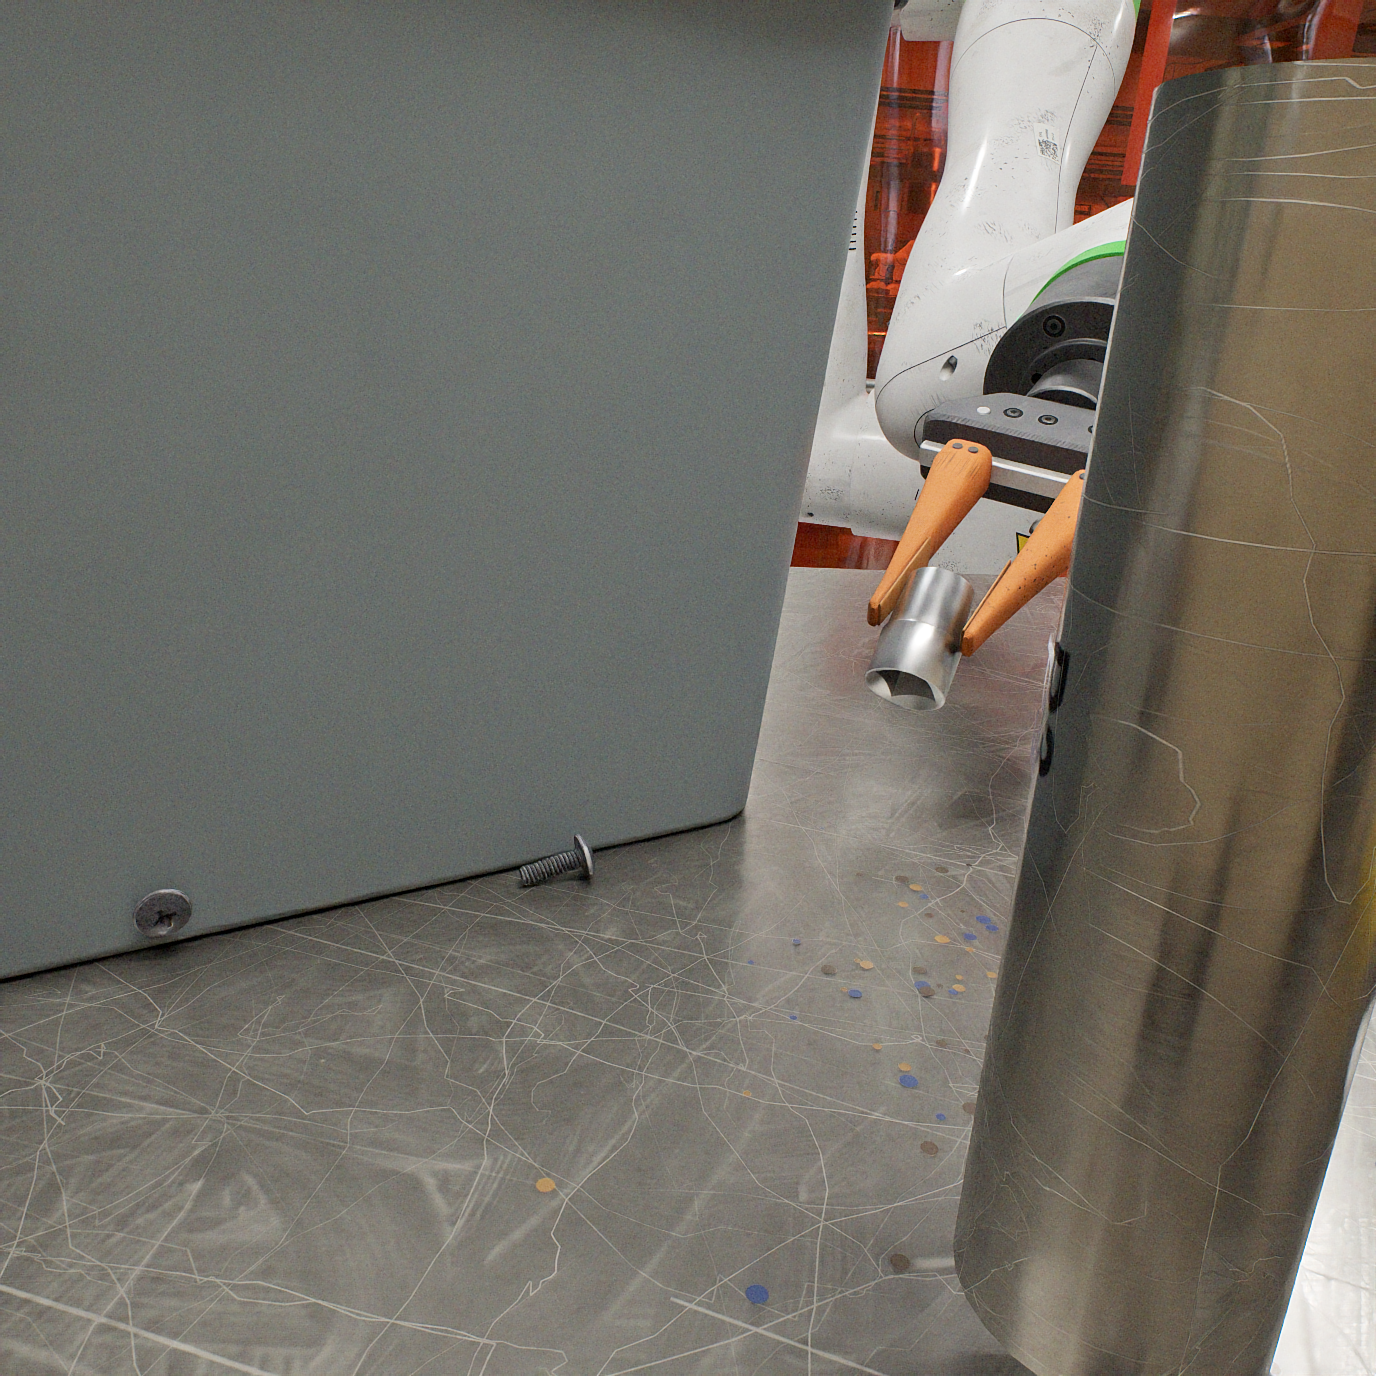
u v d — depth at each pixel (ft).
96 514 0.862
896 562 1.482
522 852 1.191
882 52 1.060
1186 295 0.456
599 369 1.021
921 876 1.242
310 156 0.840
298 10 0.802
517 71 0.889
